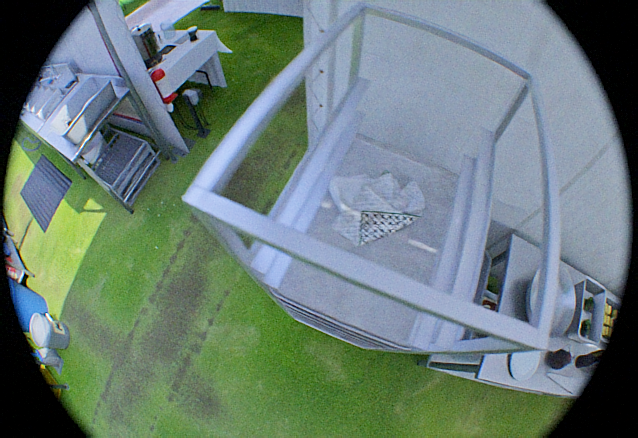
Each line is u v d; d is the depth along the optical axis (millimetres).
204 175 346
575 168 762
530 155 880
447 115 962
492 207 1265
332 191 972
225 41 3182
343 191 958
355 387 1614
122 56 1381
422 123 1063
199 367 1648
